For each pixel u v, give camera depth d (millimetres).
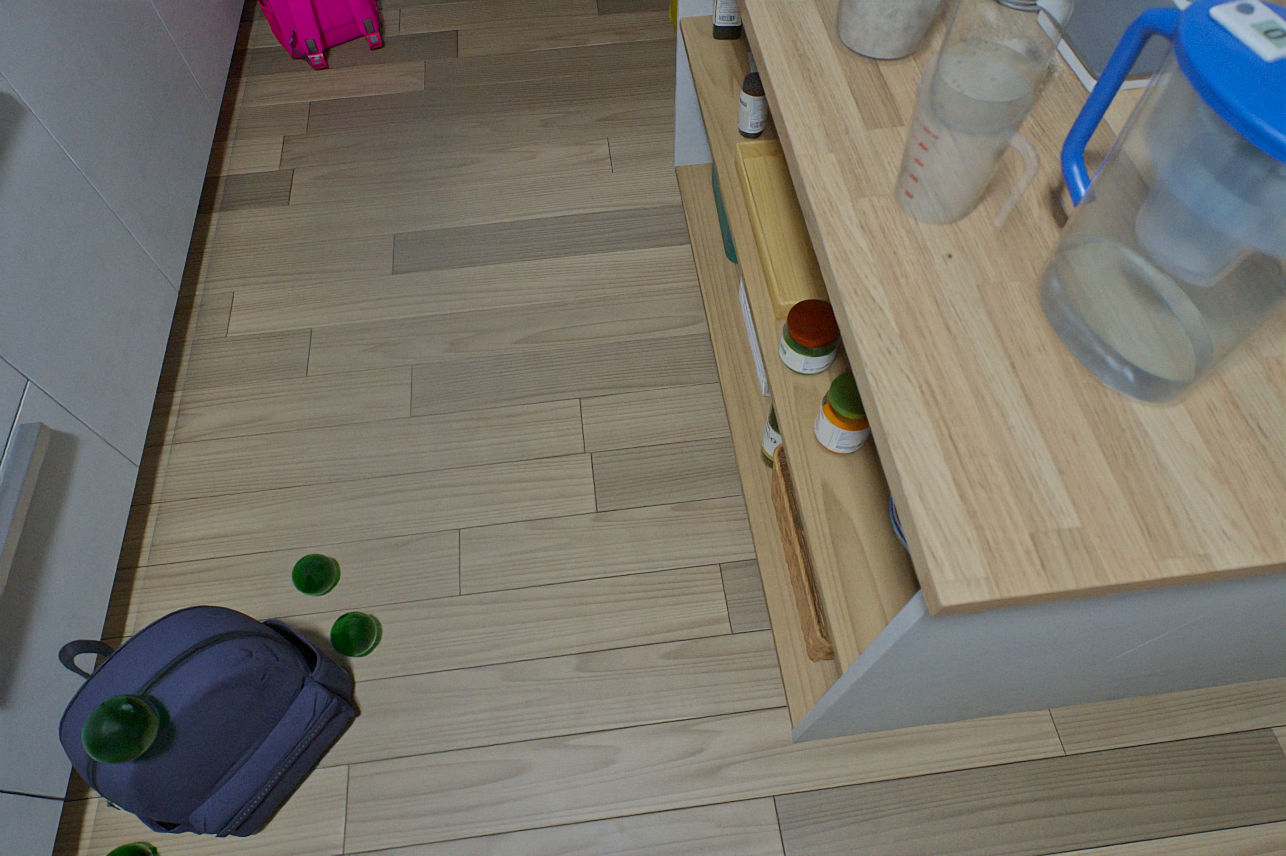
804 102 844
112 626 1487
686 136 1849
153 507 1611
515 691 1413
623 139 2148
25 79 1342
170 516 1600
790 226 1286
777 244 1267
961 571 577
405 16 2453
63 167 1415
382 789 1335
